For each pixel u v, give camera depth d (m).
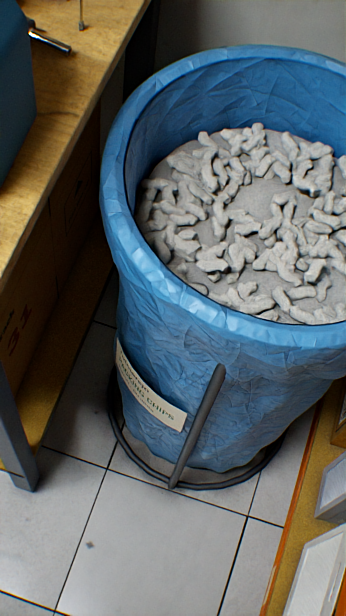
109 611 1.363
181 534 1.441
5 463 1.248
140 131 0.871
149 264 0.765
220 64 0.907
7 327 1.151
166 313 0.781
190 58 0.898
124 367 1.140
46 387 1.376
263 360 0.785
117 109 1.362
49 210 1.166
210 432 1.138
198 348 0.841
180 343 0.839
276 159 0.991
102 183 0.809
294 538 1.361
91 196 1.437
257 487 1.497
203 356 0.861
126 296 0.879
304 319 0.885
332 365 0.821
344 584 0.889
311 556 1.275
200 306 0.751
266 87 0.953
